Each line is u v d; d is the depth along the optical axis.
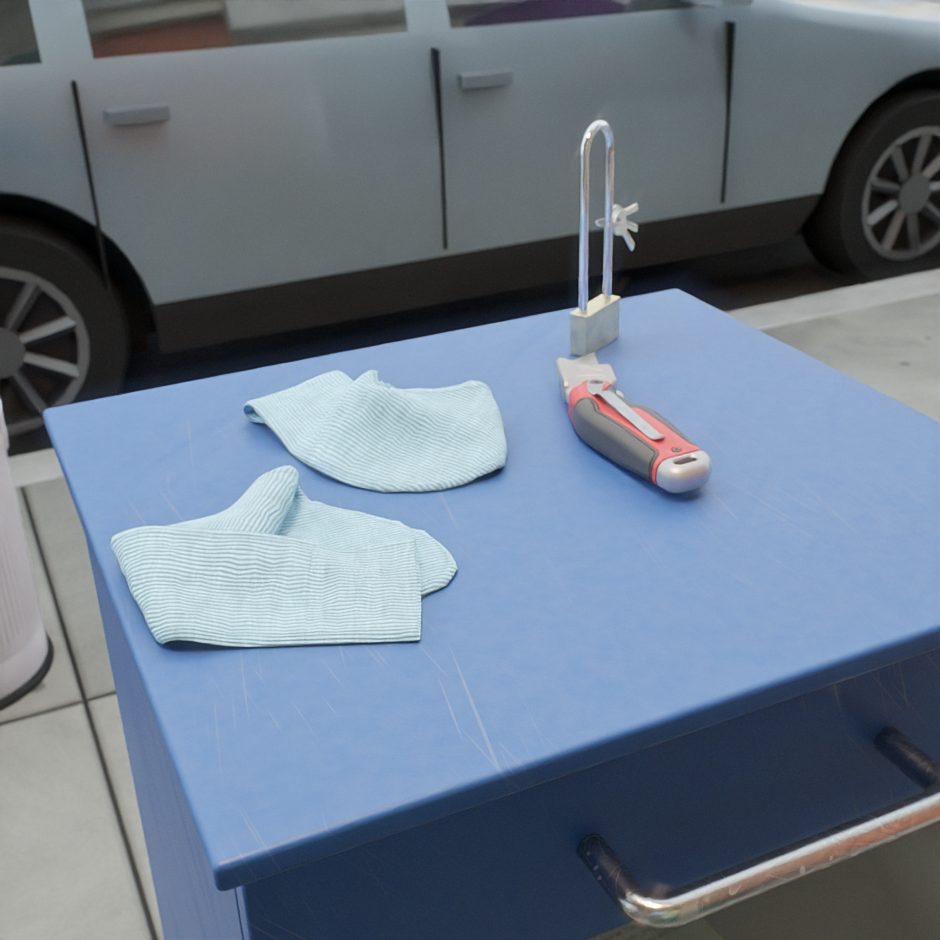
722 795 0.489
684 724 0.443
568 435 0.646
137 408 0.696
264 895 0.412
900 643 0.476
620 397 0.635
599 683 0.457
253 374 0.735
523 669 0.466
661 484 0.576
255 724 0.442
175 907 0.712
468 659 0.473
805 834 0.522
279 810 0.402
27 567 2.106
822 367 0.715
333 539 0.550
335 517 0.566
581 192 0.702
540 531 0.558
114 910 1.673
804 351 3.363
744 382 0.699
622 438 0.599
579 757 0.427
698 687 0.453
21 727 2.030
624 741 0.433
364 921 0.436
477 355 0.749
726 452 0.622
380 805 0.403
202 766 0.423
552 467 0.614
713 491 0.586
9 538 2.032
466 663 0.471
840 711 0.499
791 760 0.499
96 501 0.598
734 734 0.478
